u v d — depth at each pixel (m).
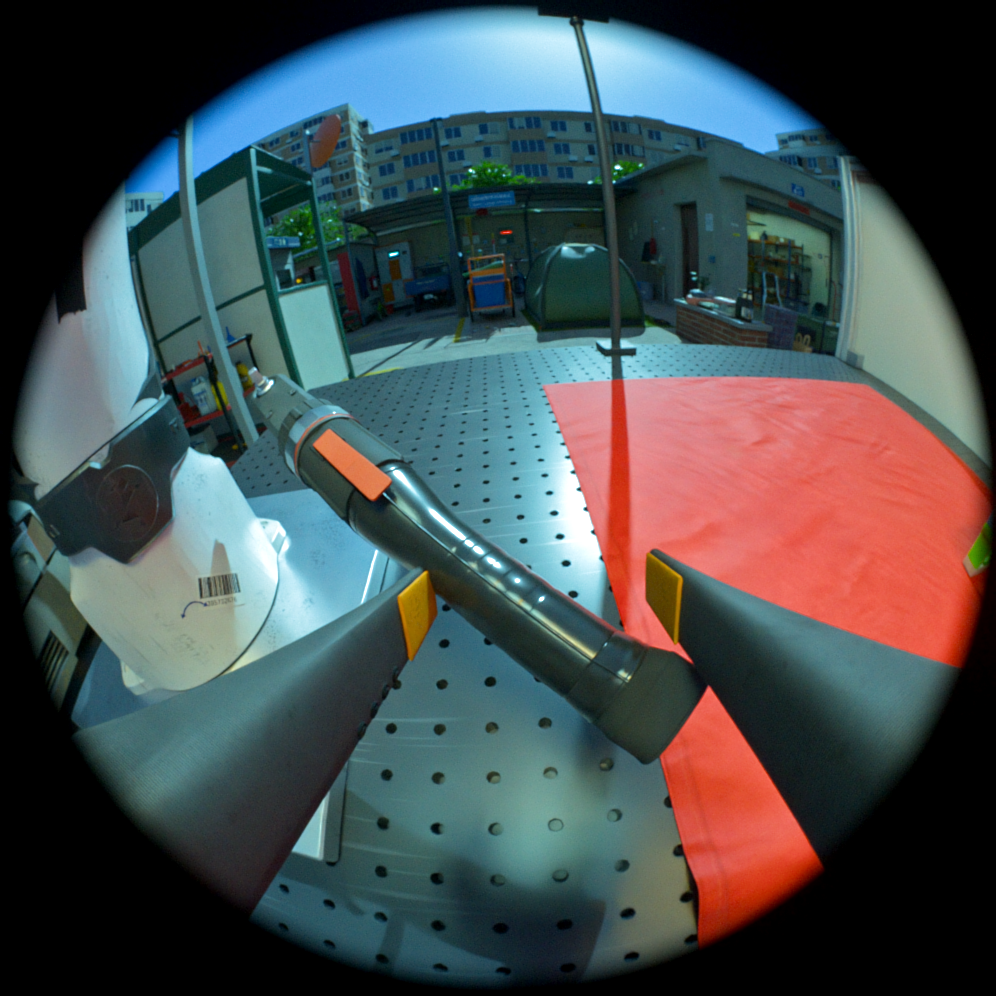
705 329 3.118
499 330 4.453
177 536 0.140
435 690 0.168
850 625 0.144
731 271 3.980
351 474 0.112
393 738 0.147
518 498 0.296
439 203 6.445
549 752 0.137
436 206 6.685
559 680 0.084
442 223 7.640
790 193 2.767
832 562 0.185
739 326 2.506
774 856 0.063
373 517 0.112
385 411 0.479
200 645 0.148
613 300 0.545
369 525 0.113
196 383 1.678
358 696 0.056
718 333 2.905
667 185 4.414
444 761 0.137
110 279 0.075
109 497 0.098
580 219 7.688
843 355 0.582
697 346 0.620
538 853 0.098
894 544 0.177
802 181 2.736
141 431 0.115
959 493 0.187
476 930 0.068
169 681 0.138
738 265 3.906
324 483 0.123
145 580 0.122
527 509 0.277
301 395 0.166
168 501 0.134
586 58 0.255
